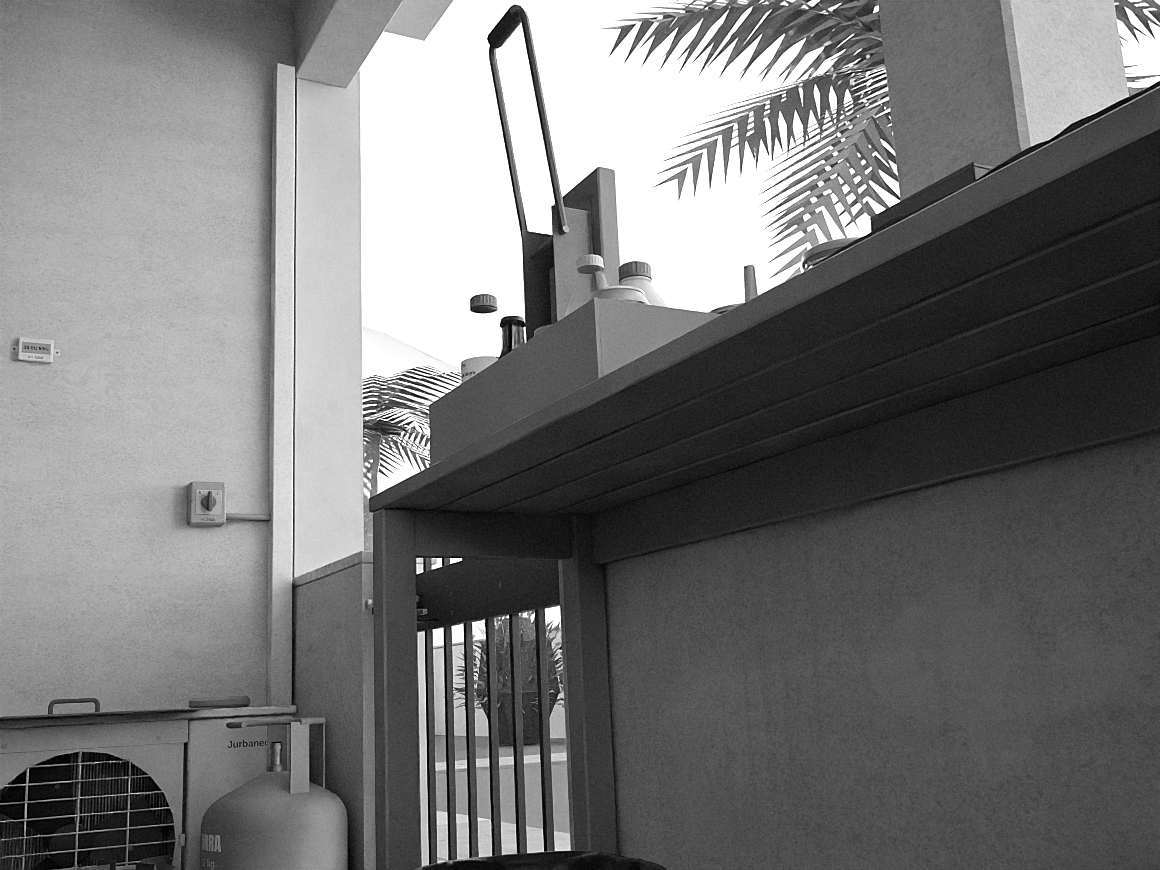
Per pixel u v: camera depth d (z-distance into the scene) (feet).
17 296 9.681
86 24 10.435
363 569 8.527
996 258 2.285
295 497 10.424
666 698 4.844
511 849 15.597
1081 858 3.052
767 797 4.218
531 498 4.852
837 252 2.452
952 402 3.431
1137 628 2.949
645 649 5.012
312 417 10.653
